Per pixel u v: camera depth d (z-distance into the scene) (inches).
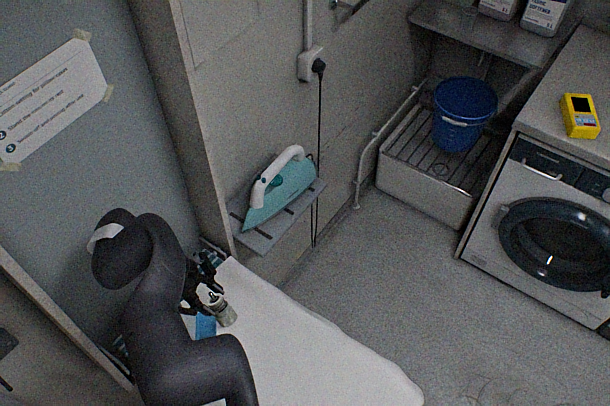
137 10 33.47
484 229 82.99
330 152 77.83
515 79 88.95
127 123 38.86
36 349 43.44
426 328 85.57
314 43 56.75
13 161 32.17
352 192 97.52
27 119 31.51
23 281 32.01
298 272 91.80
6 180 32.47
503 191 74.74
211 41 42.82
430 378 80.80
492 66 89.89
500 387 79.89
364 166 95.78
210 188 46.39
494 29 73.69
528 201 72.83
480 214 86.39
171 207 49.16
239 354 27.41
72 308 44.18
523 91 89.62
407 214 98.91
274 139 60.68
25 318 40.51
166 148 44.18
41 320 42.18
